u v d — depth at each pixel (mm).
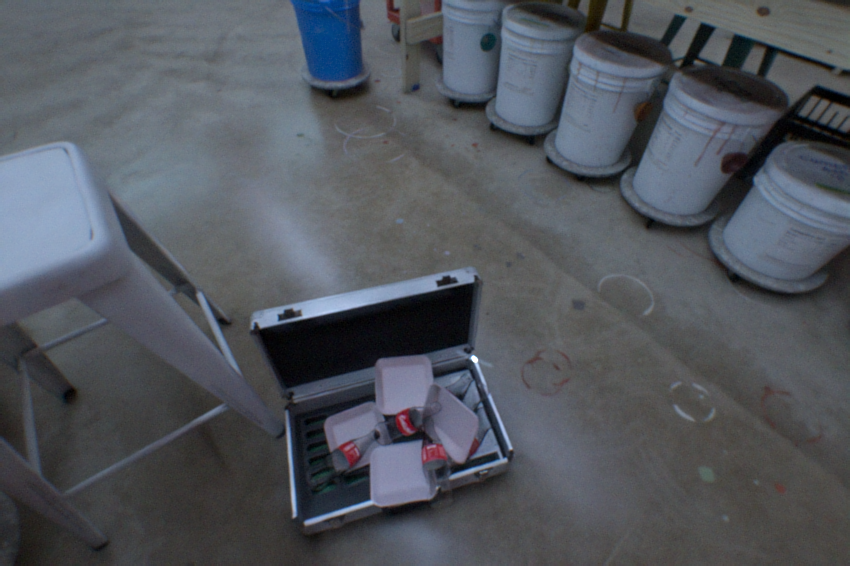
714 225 1398
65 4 2748
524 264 1380
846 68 858
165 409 1033
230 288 1280
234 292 1271
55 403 1035
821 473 981
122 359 1117
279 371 911
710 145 1221
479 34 1731
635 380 1121
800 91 2247
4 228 546
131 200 1526
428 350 1021
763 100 1190
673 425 1044
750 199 1238
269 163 1695
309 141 1805
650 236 1484
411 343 981
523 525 894
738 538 890
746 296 1319
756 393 1107
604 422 1044
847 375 1149
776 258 1209
